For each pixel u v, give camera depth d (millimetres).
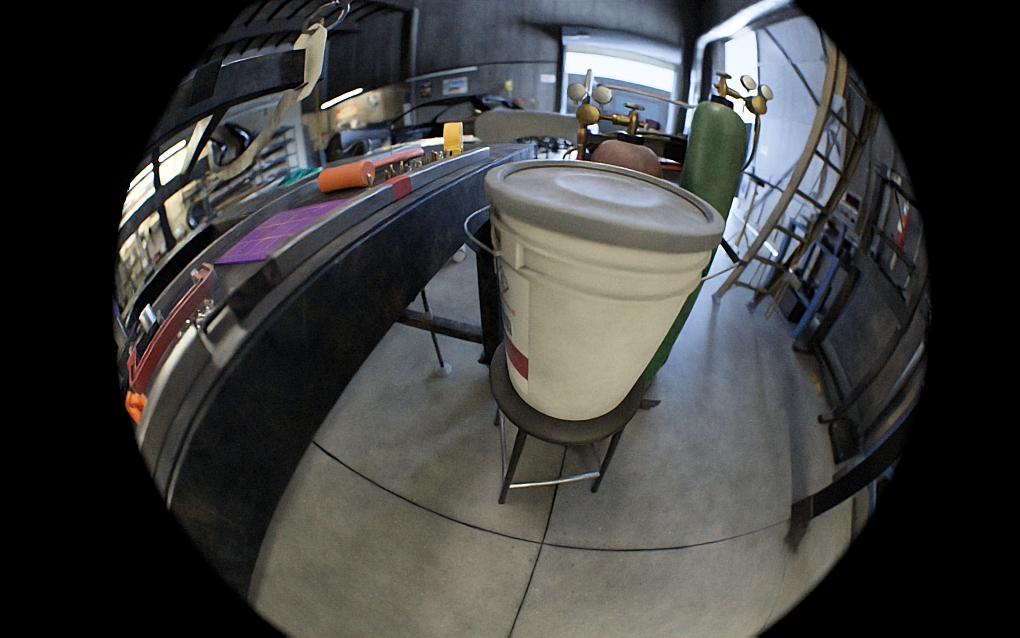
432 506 760
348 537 567
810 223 1187
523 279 302
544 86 5771
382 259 273
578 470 907
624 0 3119
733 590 284
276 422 140
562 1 3636
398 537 629
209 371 84
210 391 77
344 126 7452
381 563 519
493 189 262
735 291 1913
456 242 450
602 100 537
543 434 447
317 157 880
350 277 228
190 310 119
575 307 280
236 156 2581
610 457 629
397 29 4639
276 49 2549
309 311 181
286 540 423
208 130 160
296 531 486
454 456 939
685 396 1152
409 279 336
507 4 3950
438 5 4001
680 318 821
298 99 319
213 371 86
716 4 1565
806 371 1153
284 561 325
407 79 6084
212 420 73
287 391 157
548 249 251
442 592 474
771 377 1173
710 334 1497
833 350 1264
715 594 314
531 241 261
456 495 809
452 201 401
